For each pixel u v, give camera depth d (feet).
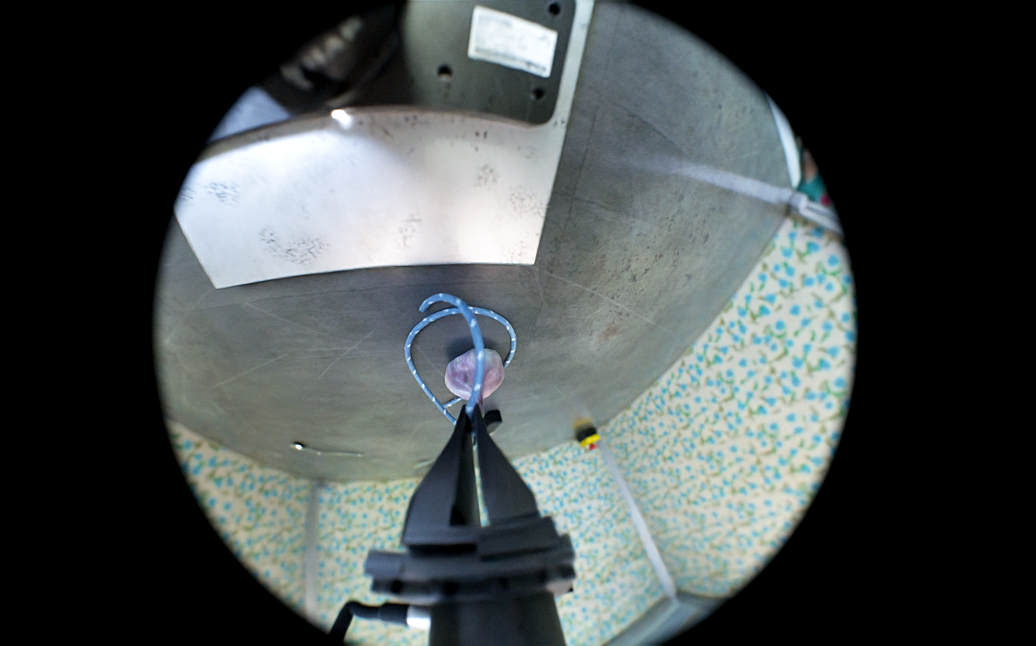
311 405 0.602
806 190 1.596
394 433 0.937
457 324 0.538
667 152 0.318
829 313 0.437
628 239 0.484
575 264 0.502
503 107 0.188
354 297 0.391
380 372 0.583
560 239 0.440
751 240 0.648
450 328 0.540
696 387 1.390
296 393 0.533
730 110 0.224
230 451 0.706
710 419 1.231
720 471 1.052
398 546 1.373
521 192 0.310
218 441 0.596
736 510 0.818
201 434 0.502
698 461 1.271
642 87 0.212
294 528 0.998
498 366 0.571
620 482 2.122
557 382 0.980
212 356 0.309
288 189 0.185
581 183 0.353
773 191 0.438
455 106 0.175
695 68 0.165
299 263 0.266
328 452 0.921
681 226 0.490
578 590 1.201
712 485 1.086
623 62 0.178
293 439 0.761
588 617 0.960
